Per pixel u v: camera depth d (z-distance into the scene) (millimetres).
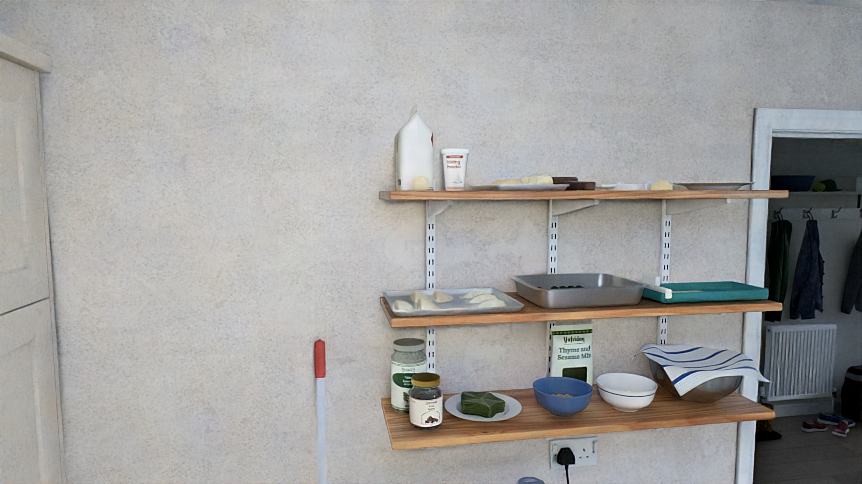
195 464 1446
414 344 1382
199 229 1394
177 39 1345
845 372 4561
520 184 1238
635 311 1303
